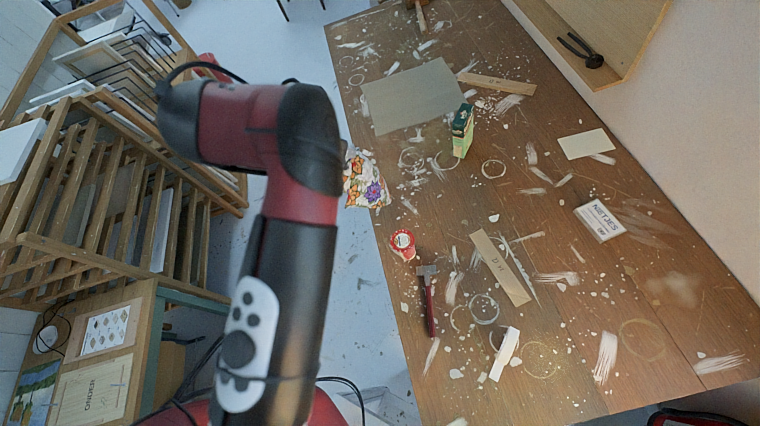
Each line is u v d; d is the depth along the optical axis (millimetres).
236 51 3457
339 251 2036
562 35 1038
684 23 712
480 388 792
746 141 665
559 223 939
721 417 830
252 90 293
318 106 284
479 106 1214
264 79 3097
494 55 1323
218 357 275
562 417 730
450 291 918
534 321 834
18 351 1321
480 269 928
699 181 798
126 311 1307
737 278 781
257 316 254
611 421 1360
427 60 1402
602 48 946
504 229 968
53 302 1496
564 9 1055
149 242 1510
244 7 3894
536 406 751
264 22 3613
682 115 786
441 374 826
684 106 774
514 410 756
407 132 1235
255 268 266
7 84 1598
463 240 981
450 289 921
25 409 1198
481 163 1098
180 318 2069
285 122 268
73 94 1460
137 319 1263
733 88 658
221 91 305
